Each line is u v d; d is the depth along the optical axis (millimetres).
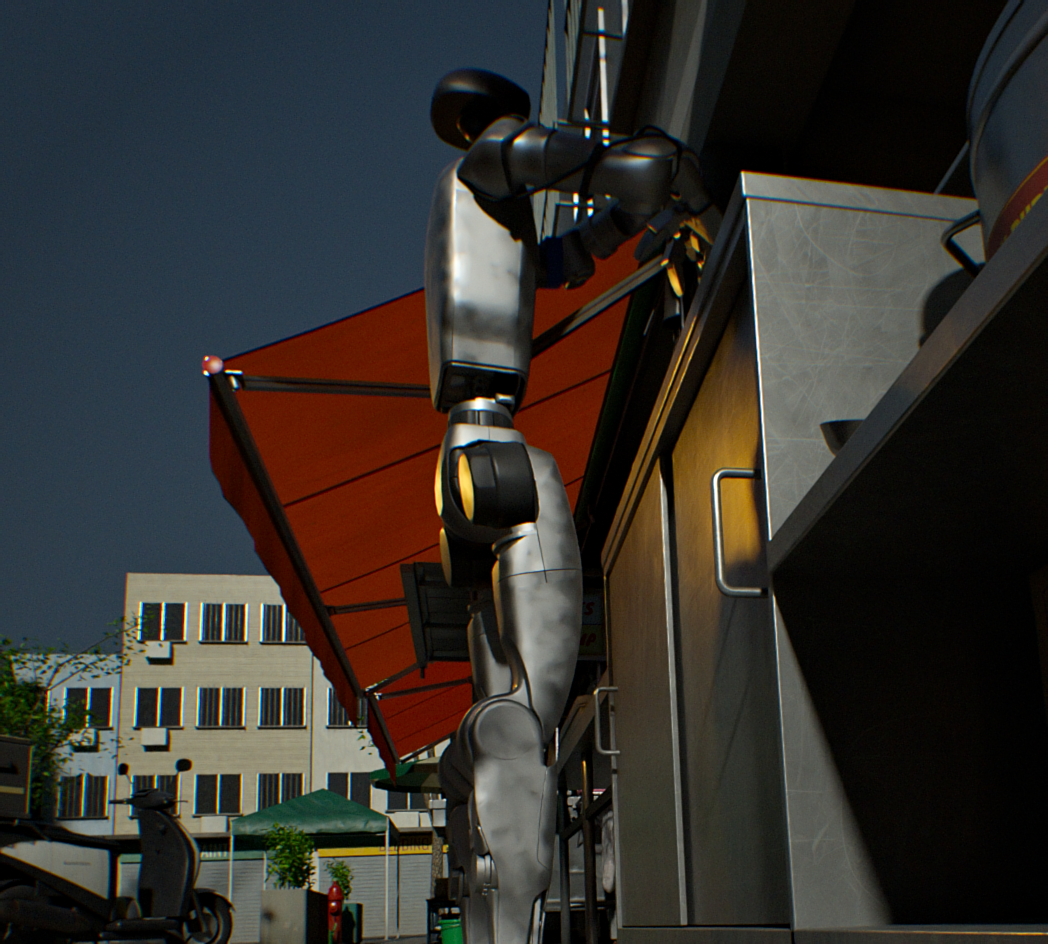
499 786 1073
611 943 6239
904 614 898
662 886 1416
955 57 3778
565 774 3075
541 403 5045
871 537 798
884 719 876
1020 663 914
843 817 852
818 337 931
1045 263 463
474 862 1083
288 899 7573
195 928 6416
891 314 952
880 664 885
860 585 894
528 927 1071
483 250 1241
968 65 3817
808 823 844
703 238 1466
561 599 1132
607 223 1502
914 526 780
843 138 3860
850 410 924
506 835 1066
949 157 3949
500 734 1084
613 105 5079
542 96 6790
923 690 889
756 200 944
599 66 6317
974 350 535
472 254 1235
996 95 759
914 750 877
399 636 7388
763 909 990
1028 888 875
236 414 3695
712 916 1195
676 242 1522
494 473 1128
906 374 600
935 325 960
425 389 4097
